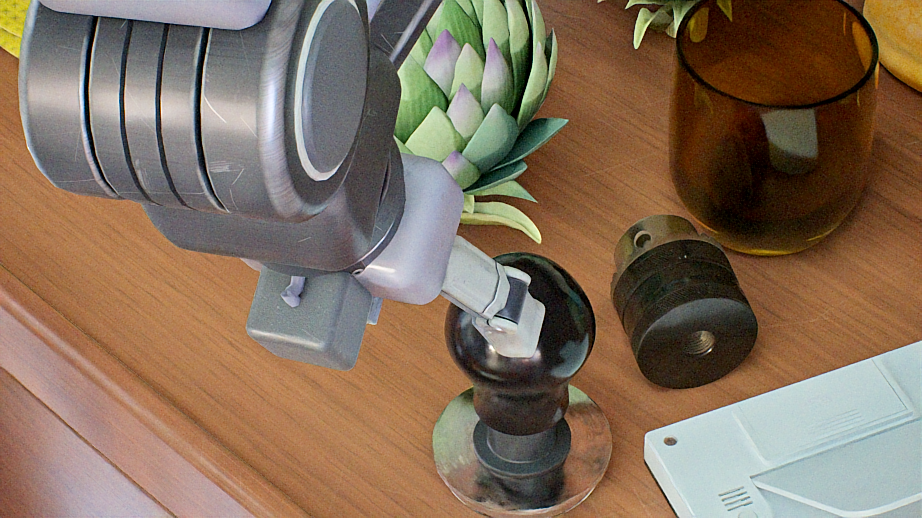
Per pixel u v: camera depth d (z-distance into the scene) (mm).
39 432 939
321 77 452
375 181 513
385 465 807
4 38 977
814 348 842
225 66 440
